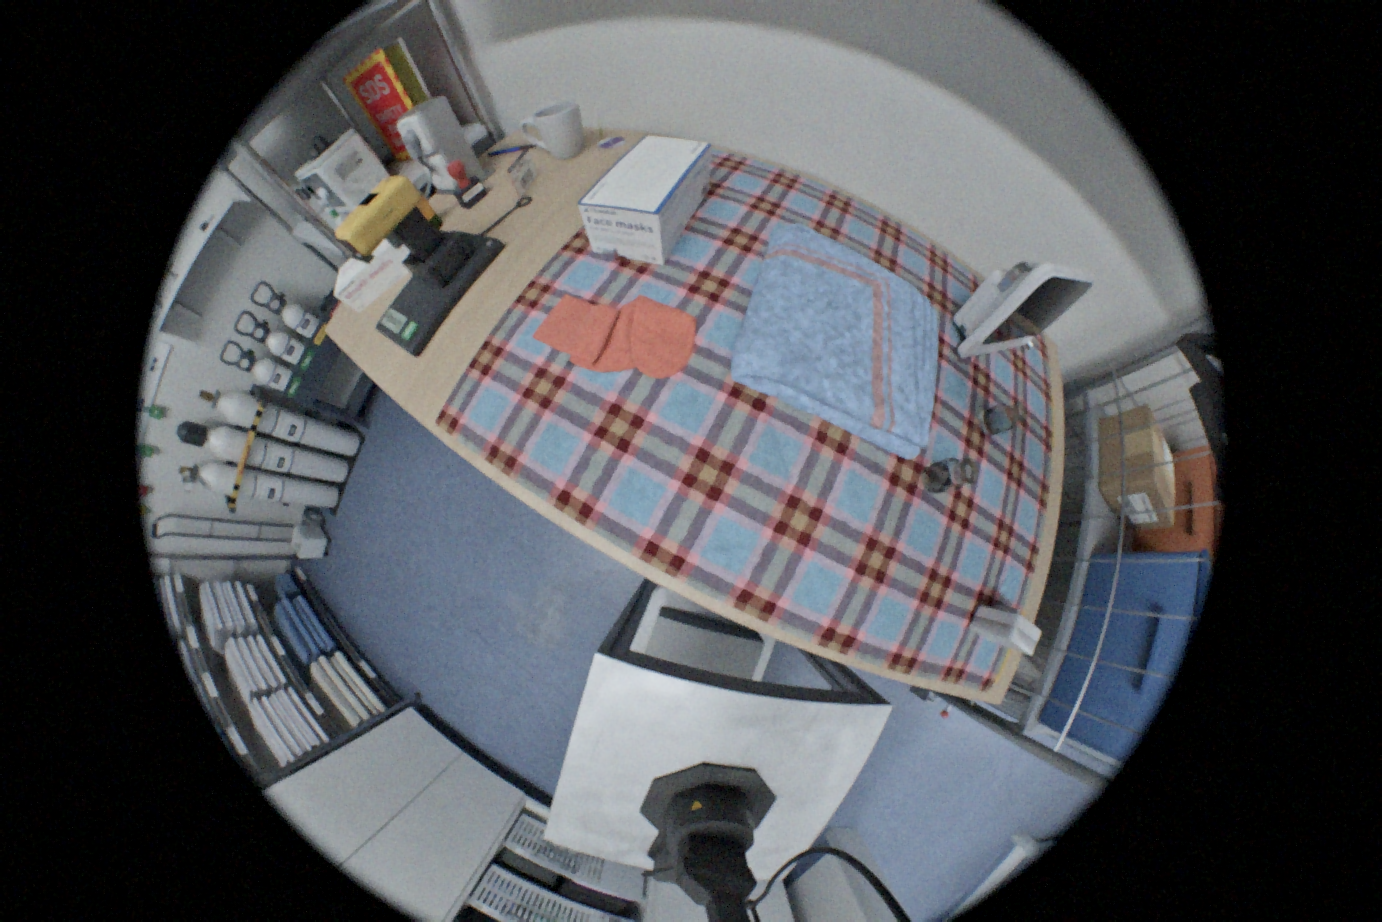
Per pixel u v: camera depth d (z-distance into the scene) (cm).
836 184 40.7
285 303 55.7
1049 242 23.0
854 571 27.0
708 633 80.4
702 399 30.9
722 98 33.6
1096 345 27.1
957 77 13.4
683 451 29.8
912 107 21.3
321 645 72.2
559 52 28.8
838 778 30.0
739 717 33.8
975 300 27.5
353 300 33.0
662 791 29.8
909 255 36.5
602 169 40.8
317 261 67.1
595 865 53.2
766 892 12.6
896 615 25.8
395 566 105.9
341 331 35.1
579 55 29.5
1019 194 21.3
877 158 32.1
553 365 31.9
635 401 30.9
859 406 27.3
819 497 28.7
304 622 72.9
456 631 100.6
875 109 24.8
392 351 33.4
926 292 34.8
